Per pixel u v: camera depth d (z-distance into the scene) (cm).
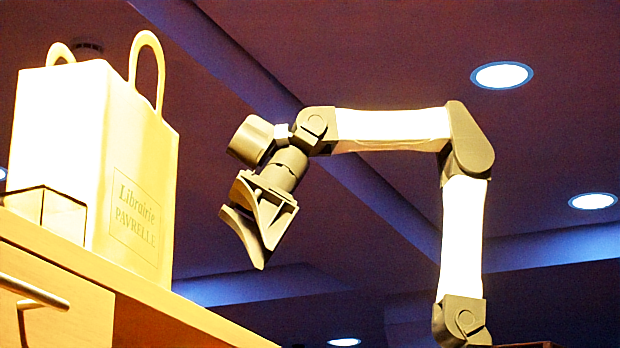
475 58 420.1
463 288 177.1
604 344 803.3
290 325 691.9
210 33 396.0
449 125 186.6
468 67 426.5
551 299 638.2
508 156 502.2
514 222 578.6
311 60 422.2
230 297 652.7
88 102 154.5
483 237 599.6
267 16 393.3
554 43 409.4
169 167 174.8
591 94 446.4
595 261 576.4
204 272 657.4
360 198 500.2
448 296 176.2
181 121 427.9
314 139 180.6
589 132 478.7
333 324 689.2
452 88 442.4
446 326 174.4
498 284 613.0
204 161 462.5
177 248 618.8
